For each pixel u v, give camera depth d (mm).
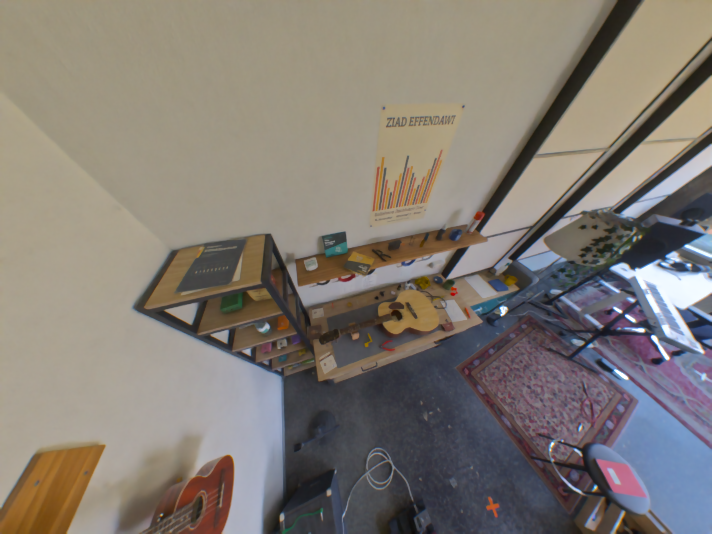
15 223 367
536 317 2357
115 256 557
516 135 888
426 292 1640
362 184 837
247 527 849
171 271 688
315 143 655
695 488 1276
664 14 601
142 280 629
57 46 360
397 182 886
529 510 1249
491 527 1202
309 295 1415
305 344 1348
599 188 1418
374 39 503
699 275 1860
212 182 646
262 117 557
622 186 1521
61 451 349
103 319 491
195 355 794
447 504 1280
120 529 417
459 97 682
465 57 594
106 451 431
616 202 1748
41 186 418
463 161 911
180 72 443
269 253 772
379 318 1337
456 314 1471
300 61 493
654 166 1429
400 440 1534
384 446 1509
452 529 1201
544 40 620
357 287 1553
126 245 599
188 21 392
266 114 555
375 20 476
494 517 1232
